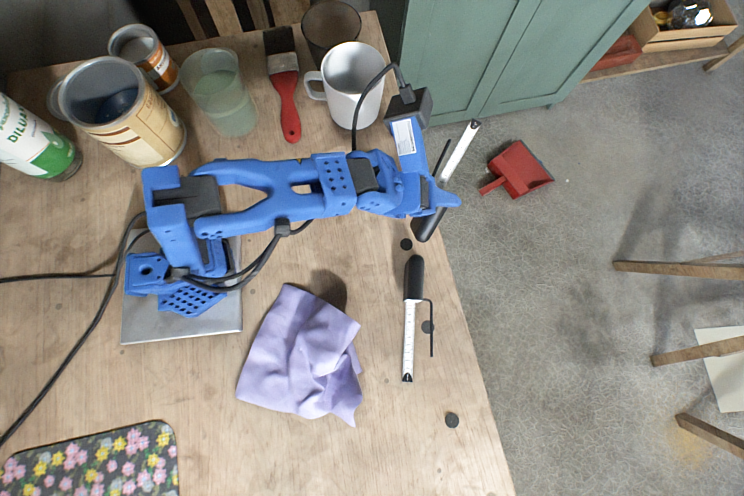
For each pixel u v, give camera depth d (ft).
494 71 3.997
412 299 1.448
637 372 4.265
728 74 5.453
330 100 1.602
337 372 1.449
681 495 3.917
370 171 1.019
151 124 1.520
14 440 1.415
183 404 1.454
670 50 5.083
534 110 5.261
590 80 4.984
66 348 1.512
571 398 4.183
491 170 4.948
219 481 1.379
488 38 3.507
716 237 4.734
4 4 1.981
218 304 1.519
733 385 4.226
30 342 1.518
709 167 5.017
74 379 1.478
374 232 1.660
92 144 1.781
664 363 4.116
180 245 0.908
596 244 4.700
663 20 5.051
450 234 4.729
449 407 1.456
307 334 1.399
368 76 1.728
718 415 4.140
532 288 4.537
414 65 3.619
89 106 1.571
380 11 3.858
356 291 1.584
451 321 1.550
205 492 1.369
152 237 1.599
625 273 4.595
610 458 4.013
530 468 3.982
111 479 1.374
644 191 4.912
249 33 1.975
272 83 1.845
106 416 1.440
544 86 4.562
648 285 4.554
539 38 3.666
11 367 1.490
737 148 5.102
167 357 1.504
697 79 5.425
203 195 0.850
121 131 1.438
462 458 1.405
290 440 1.420
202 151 1.772
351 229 1.663
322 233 1.657
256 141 1.788
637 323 4.423
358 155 1.027
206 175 0.880
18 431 1.424
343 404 1.385
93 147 1.776
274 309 1.534
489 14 3.214
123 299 1.523
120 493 1.361
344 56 1.627
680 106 5.291
